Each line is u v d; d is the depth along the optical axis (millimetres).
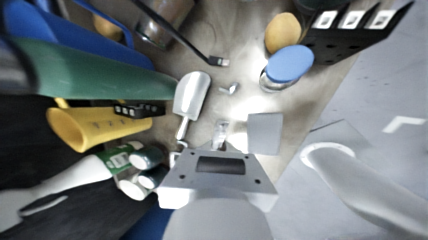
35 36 173
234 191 93
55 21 138
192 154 153
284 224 1508
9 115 234
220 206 71
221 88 226
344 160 244
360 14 97
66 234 397
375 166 303
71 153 339
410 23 632
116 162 320
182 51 235
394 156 872
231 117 254
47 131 285
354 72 773
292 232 1515
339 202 1150
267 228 71
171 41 235
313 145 325
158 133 352
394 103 767
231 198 85
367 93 791
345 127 293
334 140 312
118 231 616
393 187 167
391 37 670
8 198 192
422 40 640
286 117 218
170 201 104
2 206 187
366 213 163
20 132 251
